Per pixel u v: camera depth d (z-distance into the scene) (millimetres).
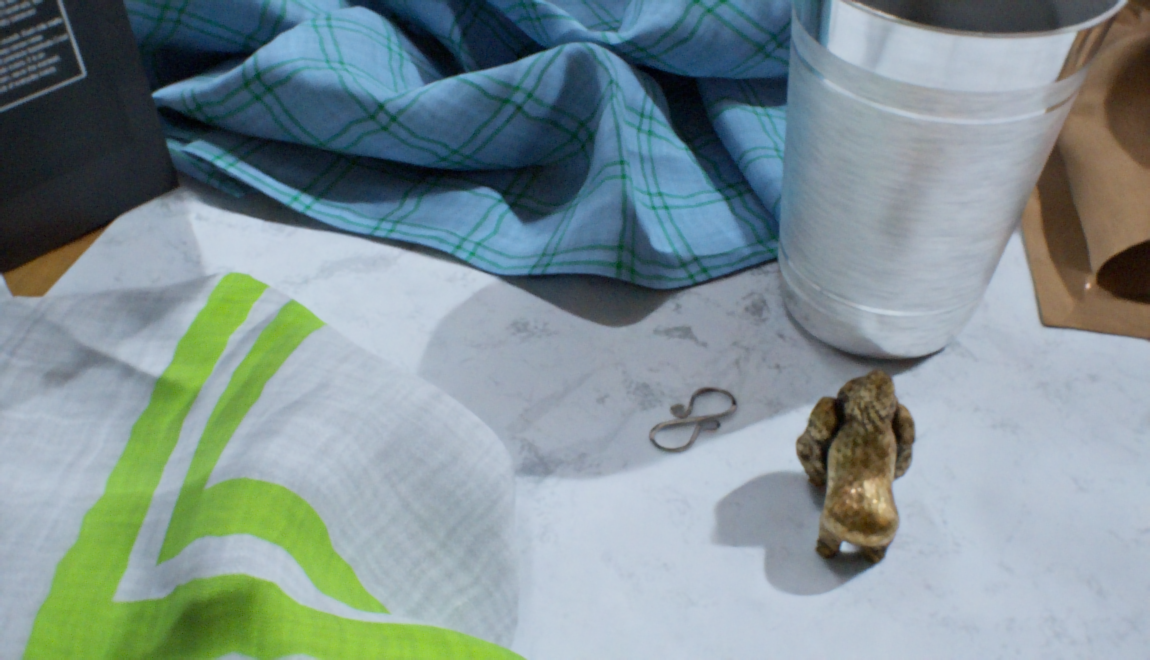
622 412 311
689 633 261
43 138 339
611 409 311
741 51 378
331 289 345
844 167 283
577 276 351
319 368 279
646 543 279
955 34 245
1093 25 249
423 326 334
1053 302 344
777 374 322
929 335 315
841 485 268
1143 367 326
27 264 354
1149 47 385
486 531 265
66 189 351
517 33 430
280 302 311
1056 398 317
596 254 334
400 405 273
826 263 306
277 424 258
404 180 383
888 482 269
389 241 362
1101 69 388
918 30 248
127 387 296
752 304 343
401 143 366
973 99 257
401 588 262
